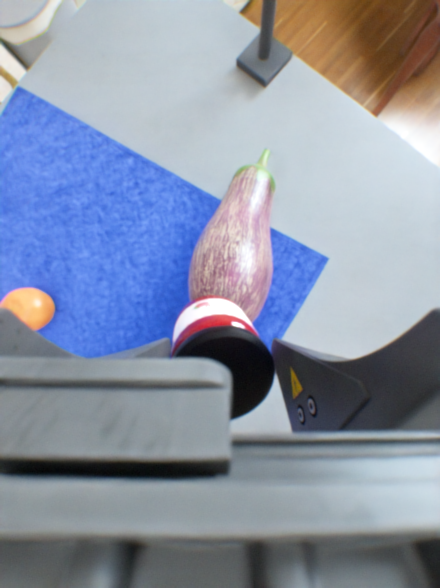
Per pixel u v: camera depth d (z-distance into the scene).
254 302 0.226
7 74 0.429
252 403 0.142
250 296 0.221
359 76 1.132
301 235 0.330
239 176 0.285
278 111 0.334
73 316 0.351
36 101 0.360
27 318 0.307
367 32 1.131
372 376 0.057
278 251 0.328
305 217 0.330
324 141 0.329
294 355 0.108
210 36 0.344
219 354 0.129
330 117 0.329
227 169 0.339
